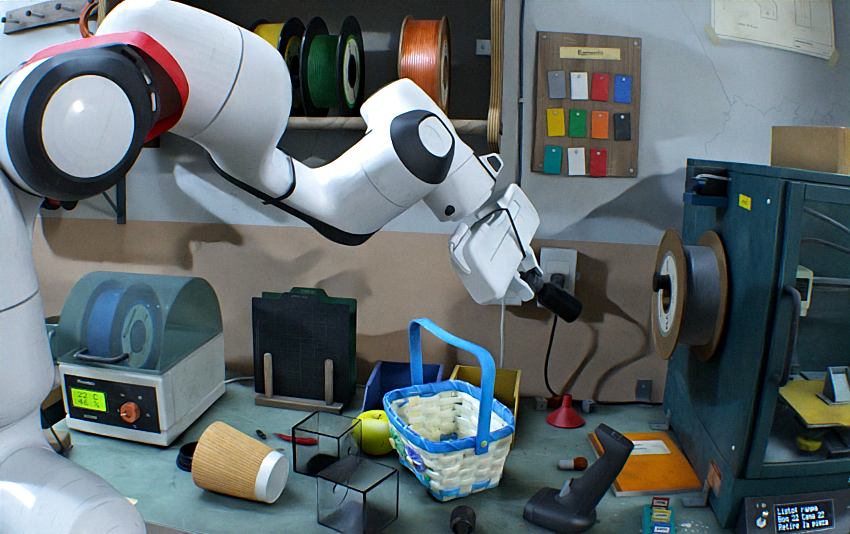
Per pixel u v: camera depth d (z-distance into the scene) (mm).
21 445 482
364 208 737
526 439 1119
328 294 1358
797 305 675
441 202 808
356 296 1350
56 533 408
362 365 1374
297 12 1268
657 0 1168
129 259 1411
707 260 908
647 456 1025
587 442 1105
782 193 702
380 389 1283
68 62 380
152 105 483
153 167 1366
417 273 1324
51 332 1230
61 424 1053
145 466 947
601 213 1254
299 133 1310
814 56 1133
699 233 1046
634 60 1186
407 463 965
